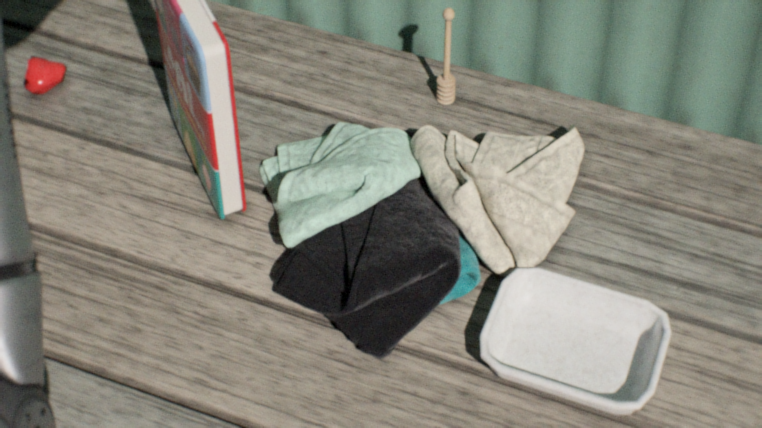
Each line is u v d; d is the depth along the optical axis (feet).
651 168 4.419
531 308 4.011
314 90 4.699
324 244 4.008
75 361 3.924
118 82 4.737
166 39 4.208
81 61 4.817
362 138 4.274
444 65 4.552
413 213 4.027
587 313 3.979
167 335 3.963
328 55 4.827
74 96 4.689
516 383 3.862
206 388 3.830
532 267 4.048
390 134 4.344
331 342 3.939
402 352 3.912
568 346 3.912
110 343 3.944
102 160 4.469
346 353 3.911
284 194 4.113
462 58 4.891
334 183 4.041
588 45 4.642
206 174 4.234
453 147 4.334
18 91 4.710
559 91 4.772
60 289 4.088
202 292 4.074
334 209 3.998
